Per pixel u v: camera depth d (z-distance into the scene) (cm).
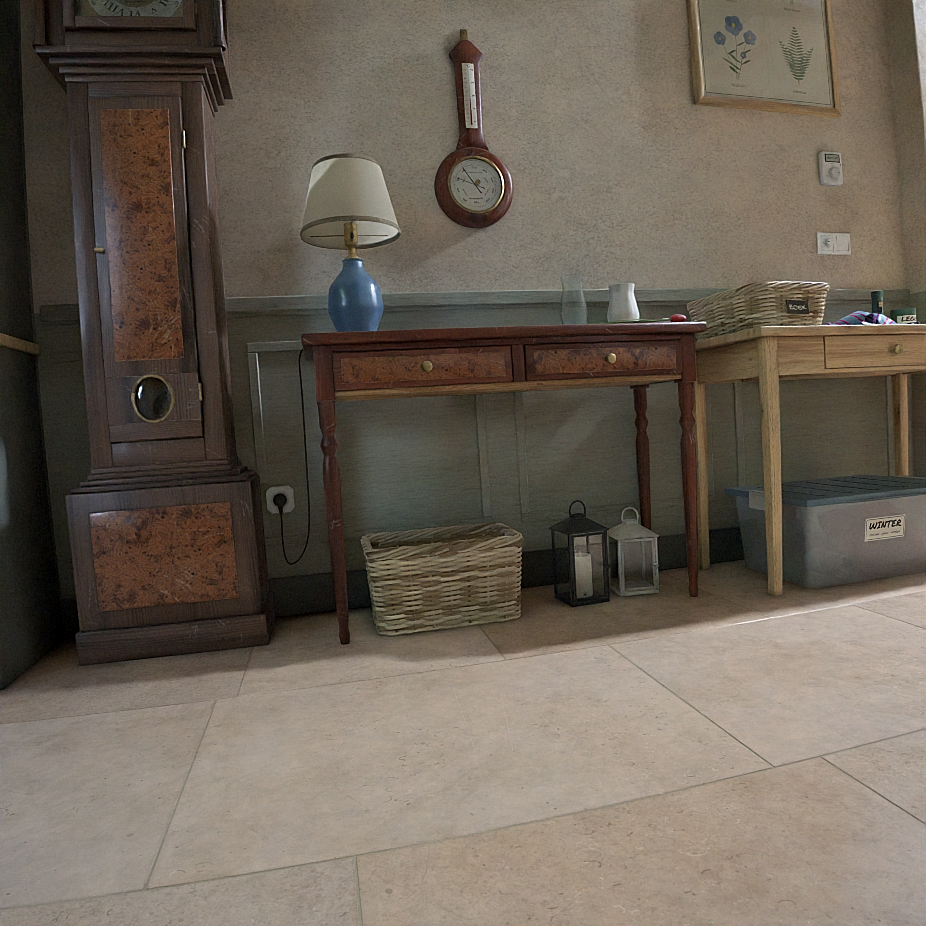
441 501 206.4
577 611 182.9
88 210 159.4
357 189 166.5
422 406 203.7
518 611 179.9
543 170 208.8
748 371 188.2
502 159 205.7
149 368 163.5
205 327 167.0
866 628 150.9
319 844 84.9
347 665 151.8
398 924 69.6
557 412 213.5
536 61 206.7
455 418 206.2
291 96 190.7
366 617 190.1
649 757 101.9
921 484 195.1
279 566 196.4
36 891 76.1
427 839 84.8
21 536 161.5
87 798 97.9
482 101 203.4
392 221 172.8
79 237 159.2
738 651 143.7
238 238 189.5
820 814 83.1
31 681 149.8
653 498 222.5
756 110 225.1
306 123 192.1
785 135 228.1
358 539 201.2
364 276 174.6
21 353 168.7
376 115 196.5
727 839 80.1
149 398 182.8
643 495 213.9
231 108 187.2
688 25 217.6
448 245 203.2
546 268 210.5
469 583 174.3
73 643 178.6
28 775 105.3
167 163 161.6
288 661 156.6
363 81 195.1
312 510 197.8
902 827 78.4
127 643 161.7
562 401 213.7
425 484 205.1
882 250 239.5
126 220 160.1
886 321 208.1
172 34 160.3
